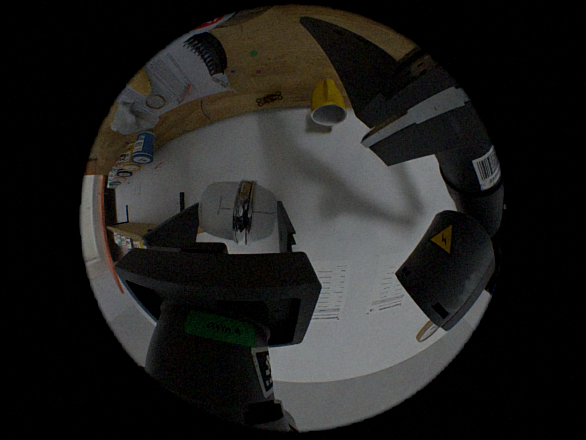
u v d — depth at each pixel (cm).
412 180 33.1
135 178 43.2
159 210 42.8
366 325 41.3
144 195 43.2
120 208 49.2
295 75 19.6
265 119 34.9
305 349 45.5
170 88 12.5
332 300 40.4
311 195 36.9
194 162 38.5
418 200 33.7
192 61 8.4
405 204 34.5
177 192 40.6
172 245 5.1
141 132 20.8
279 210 10.8
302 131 34.7
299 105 31.6
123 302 55.2
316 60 14.6
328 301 40.6
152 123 20.6
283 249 8.5
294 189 37.0
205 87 18.0
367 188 35.2
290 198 37.5
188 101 20.4
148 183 42.0
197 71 12.0
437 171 31.0
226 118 35.6
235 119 35.5
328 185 36.1
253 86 22.3
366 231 36.8
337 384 47.0
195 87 16.6
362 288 39.1
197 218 10.9
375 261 37.6
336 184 35.9
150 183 41.9
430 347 39.7
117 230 25.4
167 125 26.2
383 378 37.5
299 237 38.6
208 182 38.9
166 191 41.2
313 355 46.1
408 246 36.0
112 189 50.4
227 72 15.7
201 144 37.5
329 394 38.1
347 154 34.5
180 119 26.5
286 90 25.0
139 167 30.3
